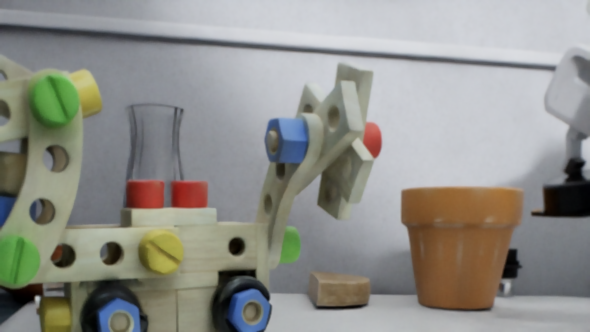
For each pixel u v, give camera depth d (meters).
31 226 0.456
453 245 0.755
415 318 0.720
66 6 0.875
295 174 0.513
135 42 0.896
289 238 0.571
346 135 0.465
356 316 0.722
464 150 1.002
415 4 0.954
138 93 0.907
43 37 0.876
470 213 0.734
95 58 0.891
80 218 0.920
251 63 0.927
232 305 0.529
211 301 0.546
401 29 0.957
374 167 0.982
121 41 0.893
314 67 0.943
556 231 1.050
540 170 1.029
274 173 0.542
